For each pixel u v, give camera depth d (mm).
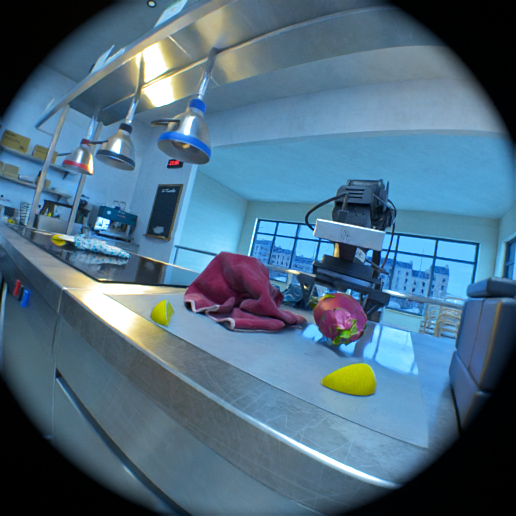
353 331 312
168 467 176
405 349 414
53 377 317
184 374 182
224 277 449
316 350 315
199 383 173
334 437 138
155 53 875
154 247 3612
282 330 384
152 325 274
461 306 1643
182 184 3478
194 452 165
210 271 453
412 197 4771
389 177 4194
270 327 346
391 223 782
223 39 764
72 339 294
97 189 3695
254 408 156
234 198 7492
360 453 124
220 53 812
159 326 276
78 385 271
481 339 168
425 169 3584
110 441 234
